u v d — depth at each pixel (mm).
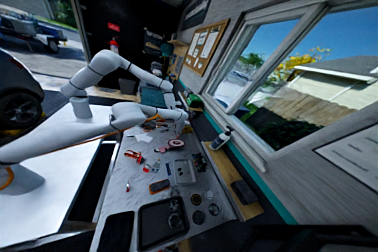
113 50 2354
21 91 1406
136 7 2056
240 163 586
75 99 747
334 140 310
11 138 1280
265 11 579
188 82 1432
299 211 362
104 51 504
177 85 1910
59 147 326
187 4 1844
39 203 424
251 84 623
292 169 389
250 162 536
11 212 388
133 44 2468
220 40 874
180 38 2066
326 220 310
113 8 2002
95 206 1007
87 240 838
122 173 616
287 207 391
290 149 424
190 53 1438
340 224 289
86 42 2194
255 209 449
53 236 741
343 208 287
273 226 418
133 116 360
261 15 598
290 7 475
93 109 981
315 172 339
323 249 310
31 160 532
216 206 603
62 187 483
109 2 1939
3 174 340
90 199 1037
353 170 277
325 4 401
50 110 1802
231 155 648
